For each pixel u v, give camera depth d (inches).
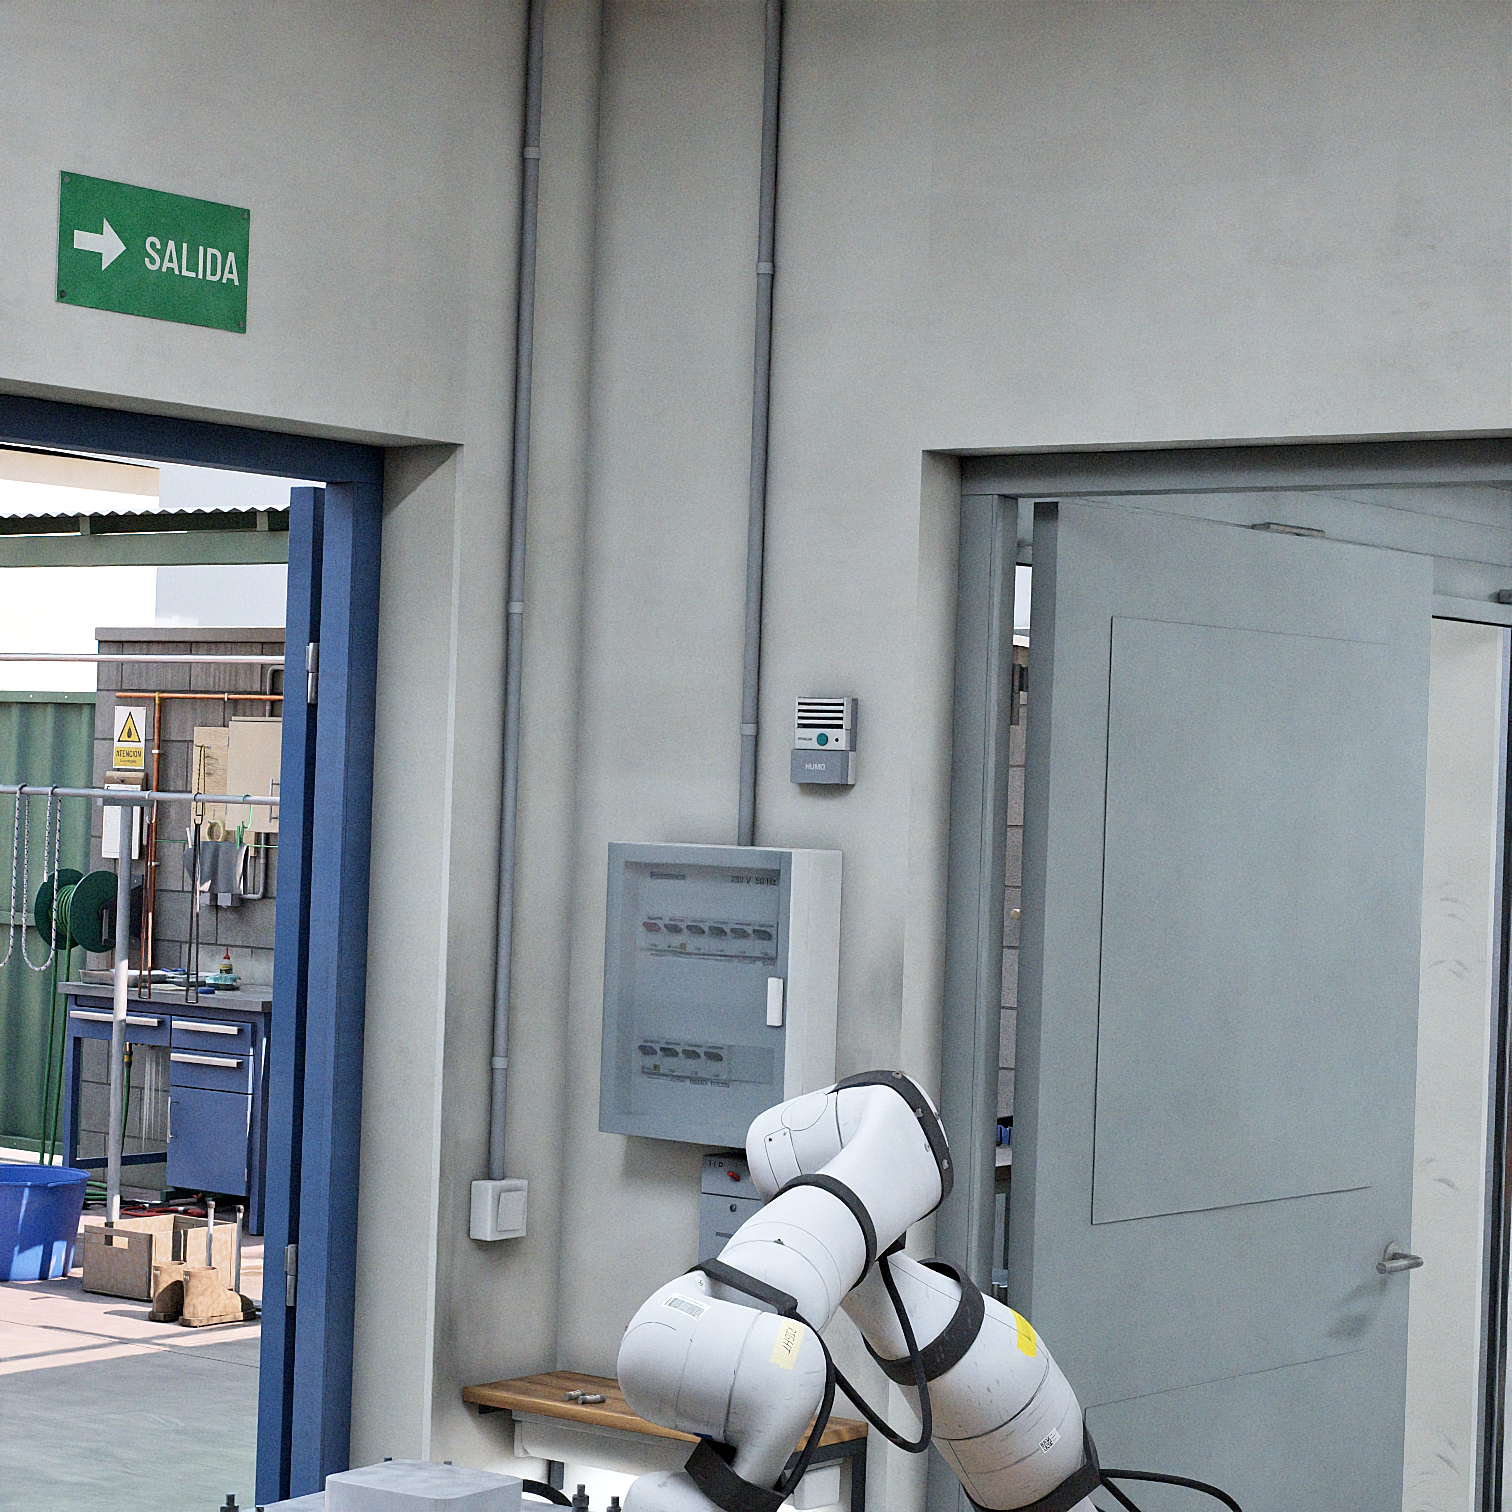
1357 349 159.22
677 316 183.45
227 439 173.51
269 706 538.14
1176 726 185.33
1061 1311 178.36
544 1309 185.73
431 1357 178.86
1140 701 182.60
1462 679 277.94
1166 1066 185.32
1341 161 159.97
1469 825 277.24
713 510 181.66
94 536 448.32
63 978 582.66
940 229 173.41
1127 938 182.15
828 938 175.16
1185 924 186.45
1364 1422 202.65
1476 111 155.93
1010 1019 455.15
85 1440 348.09
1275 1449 194.84
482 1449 182.06
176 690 551.85
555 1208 186.25
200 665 548.70
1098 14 168.13
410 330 175.77
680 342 183.29
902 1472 174.49
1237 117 163.33
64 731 584.09
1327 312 160.20
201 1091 508.63
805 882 173.51
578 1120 186.14
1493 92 155.45
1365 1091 201.71
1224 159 163.70
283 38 168.25
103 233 159.35
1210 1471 189.62
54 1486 325.69
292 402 169.30
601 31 187.00
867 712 175.35
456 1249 180.10
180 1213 524.70
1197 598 186.79
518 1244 183.94
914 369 174.15
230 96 165.57
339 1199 181.07
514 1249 183.70
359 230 172.70
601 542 186.21
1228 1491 191.10
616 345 185.94
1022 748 455.11
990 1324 84.82
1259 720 191.79
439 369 177.53
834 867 175.42
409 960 180.50
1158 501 231.84
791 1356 69.79
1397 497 258.97
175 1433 353.31
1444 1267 277.56
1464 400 155.92
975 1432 84.71
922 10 174.42
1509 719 275.66
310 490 183.38
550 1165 185.85
